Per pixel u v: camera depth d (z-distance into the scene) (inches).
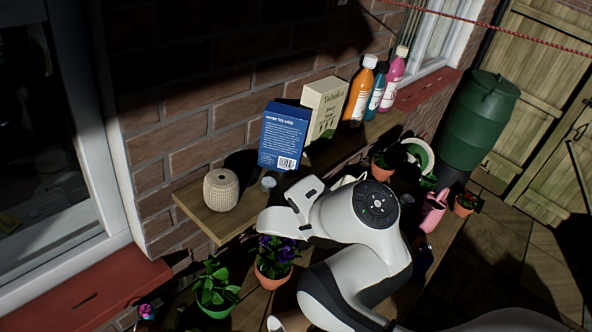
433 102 90.48
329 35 33.26
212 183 25.24
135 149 22.14
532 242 107.91
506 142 116.85
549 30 92.65
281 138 29.64
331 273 16.47
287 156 30.77
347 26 35.01
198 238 34.70
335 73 38.74
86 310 25.08
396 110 47.37
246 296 39.21
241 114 29.39
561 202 108.44
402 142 77.18
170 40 19.77
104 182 25.25
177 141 25.06
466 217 111.89
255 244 44.96
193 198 27.34
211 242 37.41
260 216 24.36
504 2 92.99
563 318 84.09
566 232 110.86
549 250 106.19
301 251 45.55
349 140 38.69
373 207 16.62
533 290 90.86
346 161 58.77
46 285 25.12
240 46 24.74
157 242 29.35
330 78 33.08
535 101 102.73
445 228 54.32
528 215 121.62
